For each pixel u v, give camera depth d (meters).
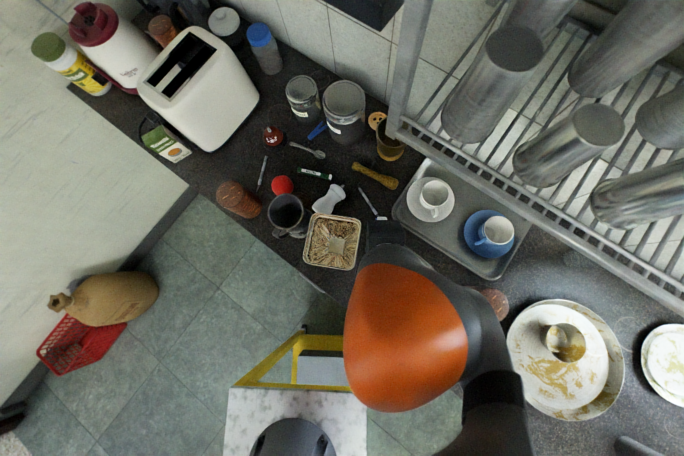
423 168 0.709
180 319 1.501
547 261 0.651
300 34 0.746
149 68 0.609
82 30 0.653
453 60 0.511
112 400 1.441
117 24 0.676
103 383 1.462
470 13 0.422
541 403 0.591
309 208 0.717
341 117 0.620
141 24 0.880
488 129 0.300
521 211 0.304
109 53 0.690
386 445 1.314
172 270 1.560
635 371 0.593
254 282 1.514
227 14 0.753
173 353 1.468
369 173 0.701
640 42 0.248
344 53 0.695
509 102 0.261
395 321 0.193
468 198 0.693
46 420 1.444
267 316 1.473
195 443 1.373
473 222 0.666
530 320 0.626
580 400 0.588
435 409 1.330
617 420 0.578
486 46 0.228
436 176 0.710
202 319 1.493
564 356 0.586
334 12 0.599
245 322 1.474
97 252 1.313
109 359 1.485
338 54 0.714
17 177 0.892
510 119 0.542
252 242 1.561
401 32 0.204
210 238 1.583
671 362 0.591
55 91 0.845
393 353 0.182
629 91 0.377
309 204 0.719
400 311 0.200
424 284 0.226
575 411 0.580
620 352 0.583
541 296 0.636
